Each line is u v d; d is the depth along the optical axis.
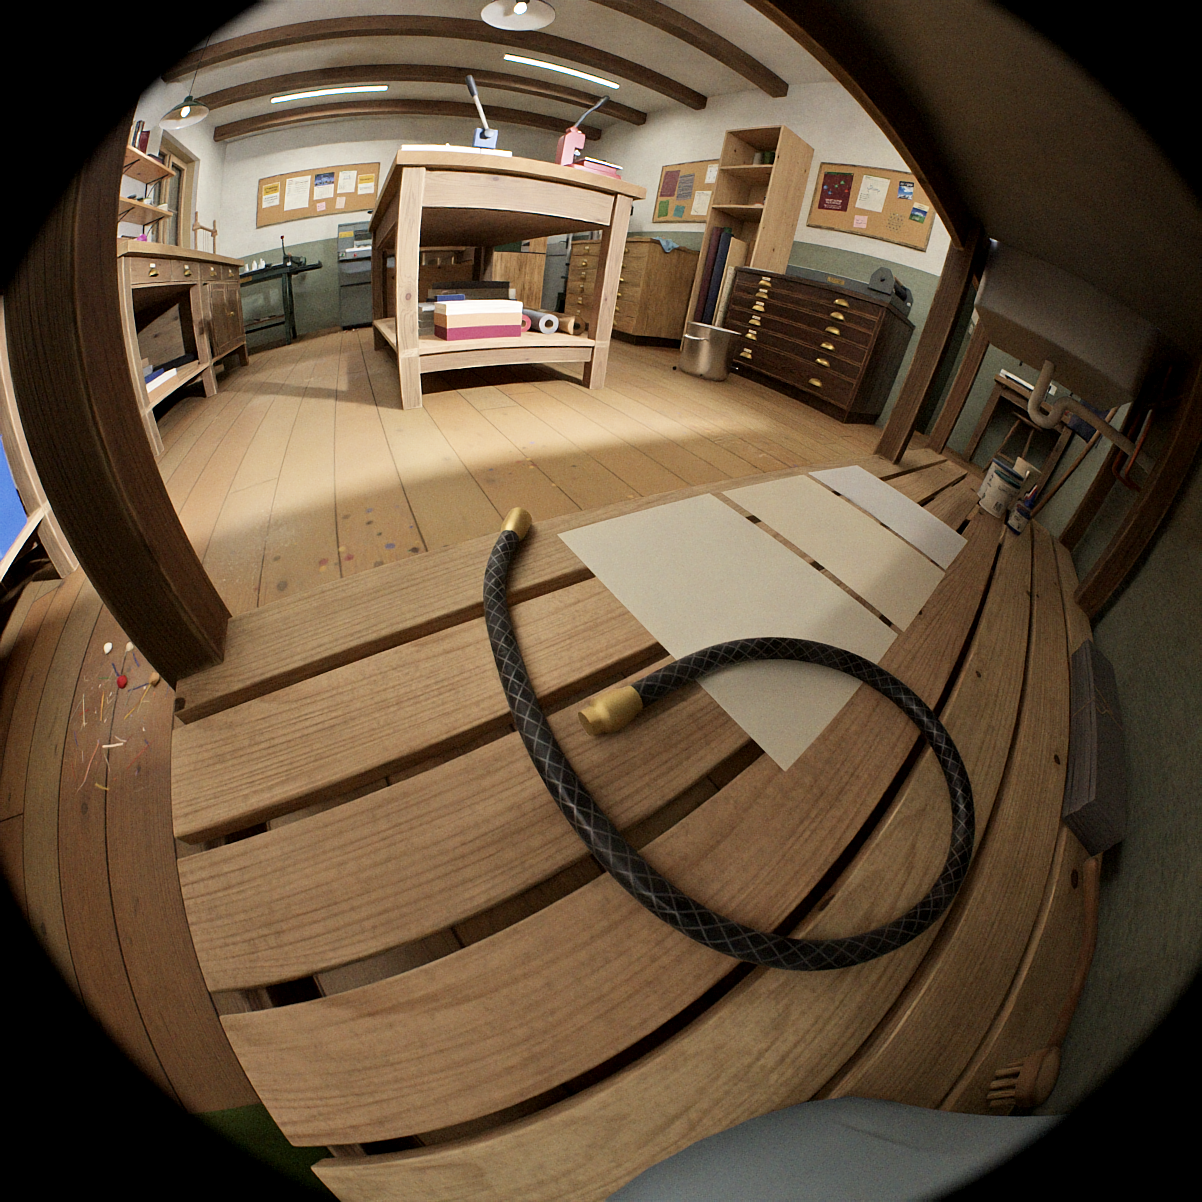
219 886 0.092
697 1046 0.095
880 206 1.532
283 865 0.118
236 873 0.102
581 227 1.182
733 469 1.102
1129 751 0.200
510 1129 0.052
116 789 0.176
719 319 2.612
